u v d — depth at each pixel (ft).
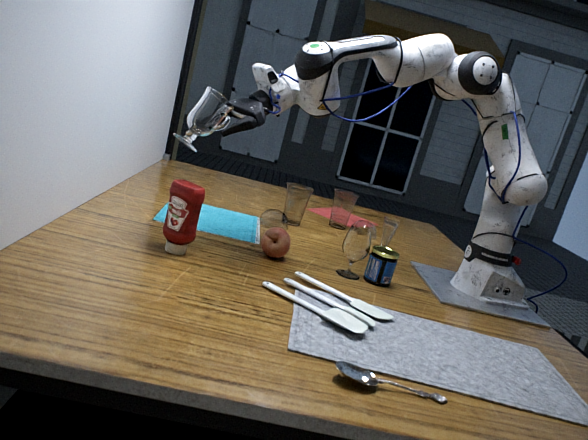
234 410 2.199
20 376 2.165
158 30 5.314
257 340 2.760
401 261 5.145
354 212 7.033
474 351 3.350
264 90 3.931
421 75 4.000
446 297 4.281
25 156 3.040
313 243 4.947
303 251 4.600
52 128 3.321
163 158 7.144
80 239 3.505
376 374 2.735
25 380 2.171
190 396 2.175
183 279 3.298
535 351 3.635
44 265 2.973
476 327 3.841
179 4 5.948
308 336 2.936
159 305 2.860
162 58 5.773
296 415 2.214
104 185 4.757
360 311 3.516
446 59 4.014
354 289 3.963
